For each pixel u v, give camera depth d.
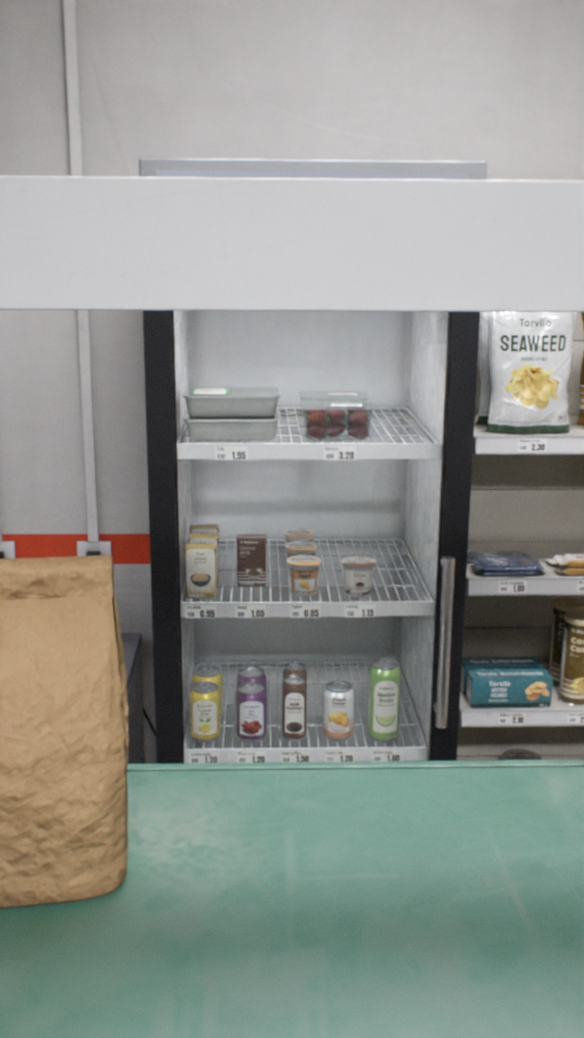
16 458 2.535
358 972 0.658
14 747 0.691
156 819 0.830
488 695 2.368
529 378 2.197
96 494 2.555
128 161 2.366
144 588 2.632
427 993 0.640
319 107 2.350
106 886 0.728
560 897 0.735
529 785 0.886
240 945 0.683
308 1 2.293
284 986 0.645
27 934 0.692
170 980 0.650
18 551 2.595
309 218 0.797
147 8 2.286
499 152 2.388
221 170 1.769
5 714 0.694
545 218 0.803
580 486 2.544
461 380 1.872
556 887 0.746
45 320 2.452
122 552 2.605
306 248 0.803
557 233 0.806
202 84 2.330
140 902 0.726
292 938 0.690
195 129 2.354
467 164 1.781
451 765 0.919
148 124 2.348
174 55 2.312
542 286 0.816
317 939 0.689
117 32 2.296
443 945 0.684
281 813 0.840
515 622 2.631
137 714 2.494
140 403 2.510
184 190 0.789
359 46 2.320
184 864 0.771
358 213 0.797
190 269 0.804
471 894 0.737
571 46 2.334
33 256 0.798
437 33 2.318
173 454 1.890
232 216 0.795
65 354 2.474
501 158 2.391
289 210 0.795
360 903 0.727
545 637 2.644
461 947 0.682
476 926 0.703
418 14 2.307
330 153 2.376
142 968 0.660
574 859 0.780
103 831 0.712
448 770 0.910
